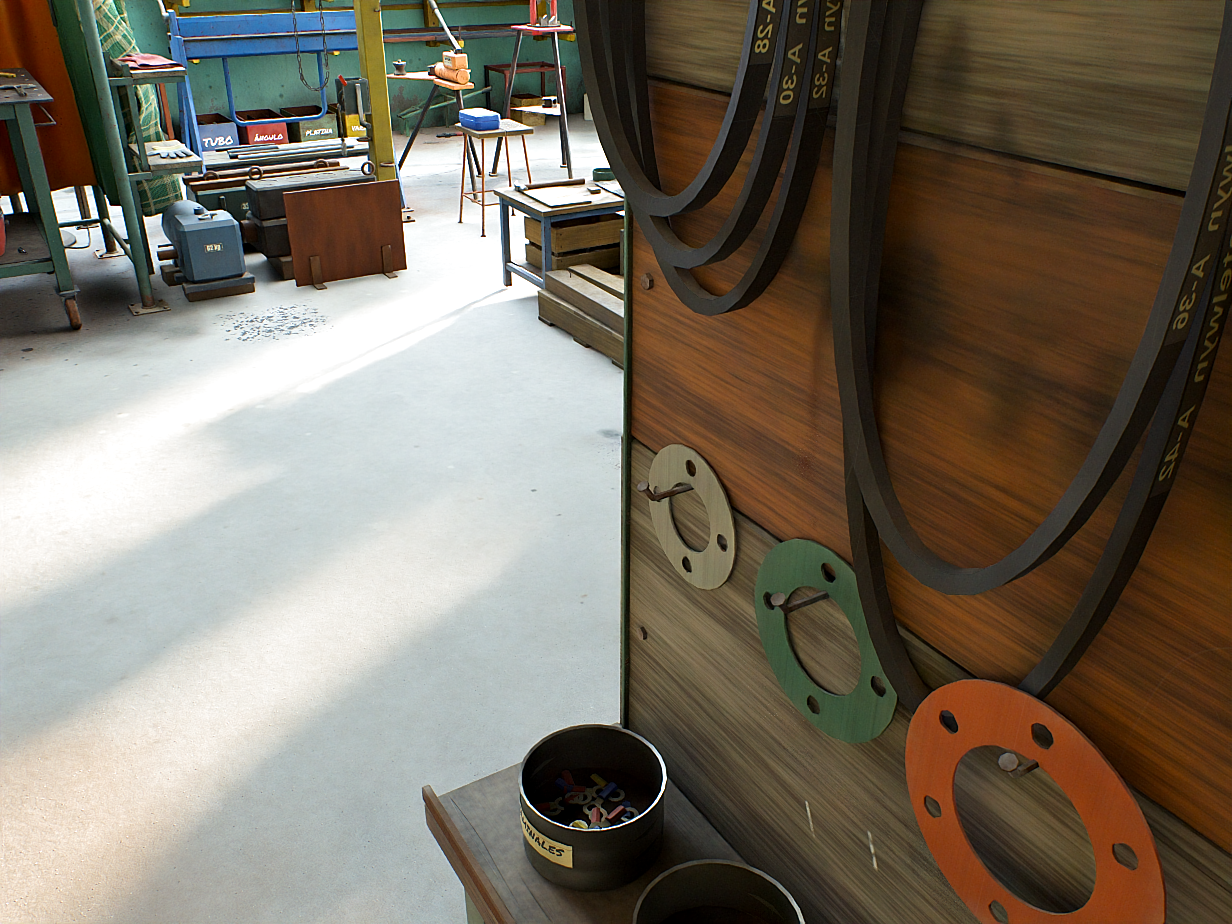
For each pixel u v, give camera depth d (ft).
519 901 2.140
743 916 2.037
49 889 5.767
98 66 12.719
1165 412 1.123
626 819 2.246
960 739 1.495
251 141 22.652
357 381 12.027
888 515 1.467
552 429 10.936
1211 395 1.121
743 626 2.027
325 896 5.736
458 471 10.104
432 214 18.689
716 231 1.796
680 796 2.397
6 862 5.929
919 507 1.539
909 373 1.491
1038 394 1.311
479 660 7.552
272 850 6.015
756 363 1.790
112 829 6.146
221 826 6.171
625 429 2.212
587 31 1.733
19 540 8.958
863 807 1.837
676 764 2.416
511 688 7.282
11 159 15.227
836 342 1.462
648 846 2.180
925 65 1.337
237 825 6.178
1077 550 1.318
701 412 1.971
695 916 2.036
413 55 25.302
